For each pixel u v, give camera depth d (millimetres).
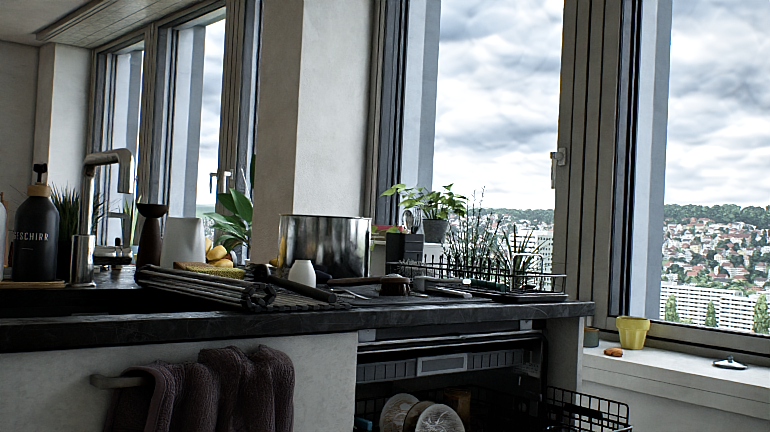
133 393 977
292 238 1771
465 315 1369
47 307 1311
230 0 4894
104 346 968
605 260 2634
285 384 1087
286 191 3339
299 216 1764
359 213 3672
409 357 1609
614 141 2636
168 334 1004
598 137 2687
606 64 2673
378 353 1699
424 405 1538
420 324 1297
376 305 1297
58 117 6761
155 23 5828
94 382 941
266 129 3499
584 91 2737
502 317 1434
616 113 2640
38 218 1326
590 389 2281
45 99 6887
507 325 1590
